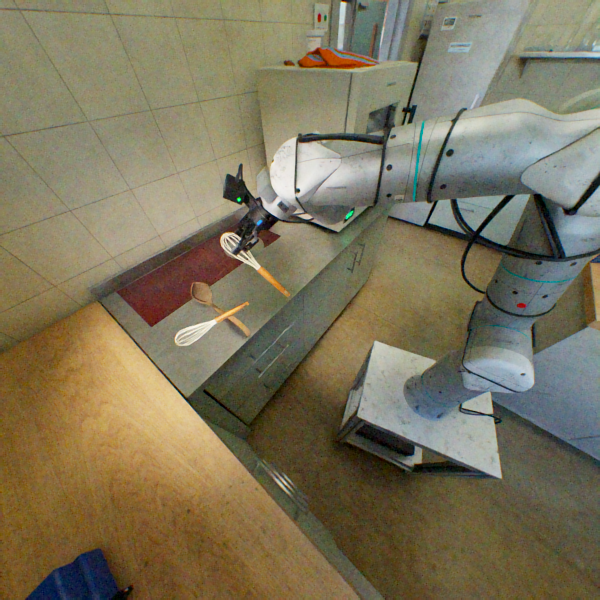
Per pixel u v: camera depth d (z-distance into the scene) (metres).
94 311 0.839
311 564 0.421
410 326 1.796
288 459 1.235
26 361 0.709
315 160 0.332
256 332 0.767
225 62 0.848
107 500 0.486
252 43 0.891
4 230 0.619
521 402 1.213
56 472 0.520
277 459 1.236
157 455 0.538
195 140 0.894
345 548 1.014
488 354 0.443
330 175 0.338
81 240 0.760
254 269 0.979
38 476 0.516
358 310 1.914
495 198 2.108
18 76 0.527
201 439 0.558
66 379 0.667
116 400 0.624
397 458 1.108
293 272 0.961
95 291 0.850
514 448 1.248
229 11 0.784
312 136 0.325
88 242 0.778
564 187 0.233
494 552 0.997
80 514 0.472
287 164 0.355
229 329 0.774
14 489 0.501
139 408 0.609
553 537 1.024
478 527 1.049
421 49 2.010
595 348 0.837
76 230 0.738
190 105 0.825
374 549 1.010
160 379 0.662
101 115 0.661
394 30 1.673
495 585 0.937
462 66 1.734
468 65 1.713
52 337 0.766
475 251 2.415
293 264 0.996
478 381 0.485
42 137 0.596
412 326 1.796
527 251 0.355
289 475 1.189
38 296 0.741
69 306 0.823
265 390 1.201
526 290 0.386
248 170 1.160
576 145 0.216
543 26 1.741
